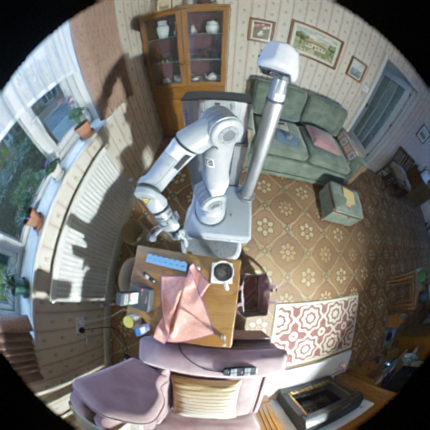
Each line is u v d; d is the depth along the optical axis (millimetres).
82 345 590
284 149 1257
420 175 972
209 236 704
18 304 248
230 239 710
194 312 586
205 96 386
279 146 1253
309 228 1408
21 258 361
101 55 333
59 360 308
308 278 1218
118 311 1058
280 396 647
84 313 727
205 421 354
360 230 1404
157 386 294
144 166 1570
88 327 726
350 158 1198
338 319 1021
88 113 725
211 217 632
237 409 426
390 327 806
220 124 276
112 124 876
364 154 1794
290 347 961
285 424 293
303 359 890
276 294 1174
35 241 419
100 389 151
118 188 1107
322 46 541
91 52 261
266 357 497
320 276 1219
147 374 341
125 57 598
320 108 1135
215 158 375
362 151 1836
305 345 953
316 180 1532
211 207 566
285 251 1320
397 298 941
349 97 984
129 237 1208
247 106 389
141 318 565
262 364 473
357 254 1288
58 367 262
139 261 669
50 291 440
